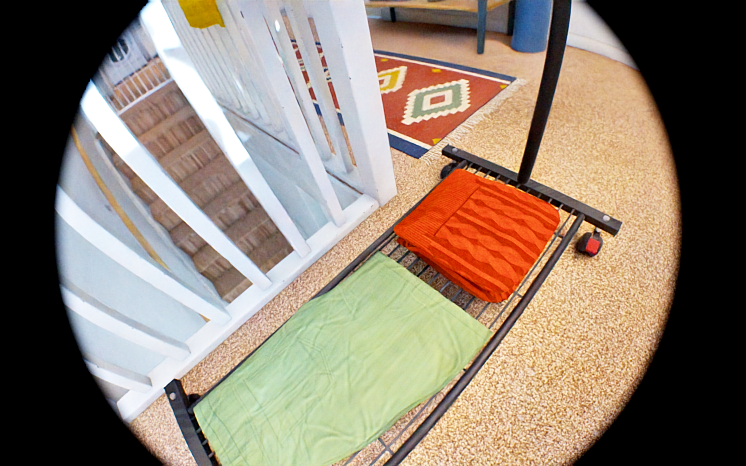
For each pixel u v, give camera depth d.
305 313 0.507
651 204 0.612
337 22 0.427
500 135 0.885
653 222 0.582
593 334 0.479
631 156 0.721
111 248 0.374
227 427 0.411
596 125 0.831
